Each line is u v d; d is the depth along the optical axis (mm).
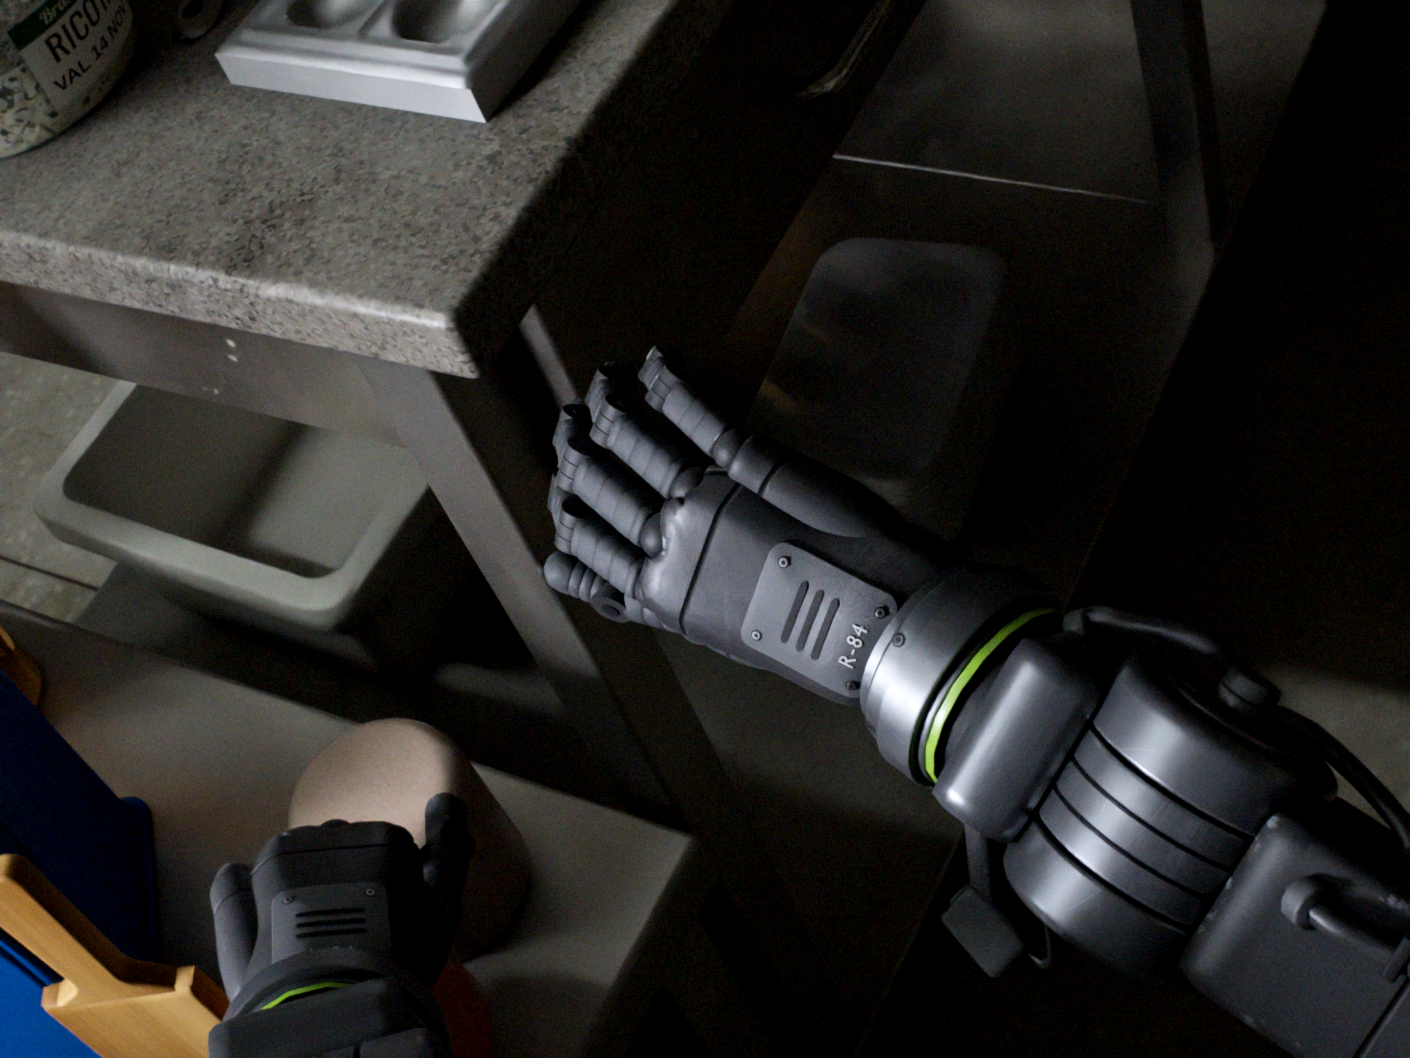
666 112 755
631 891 835
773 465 569
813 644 568
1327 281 1708
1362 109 1820
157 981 719
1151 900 496
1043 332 1483
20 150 753
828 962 1224
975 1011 1401
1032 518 1383
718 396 1537
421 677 1454
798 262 1601
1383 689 1458
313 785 813
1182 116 1403
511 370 753
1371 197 1751
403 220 660
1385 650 1477
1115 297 1483
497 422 752
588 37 693
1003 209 1572
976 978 1416
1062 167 1581
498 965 831
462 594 1469
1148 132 1578
